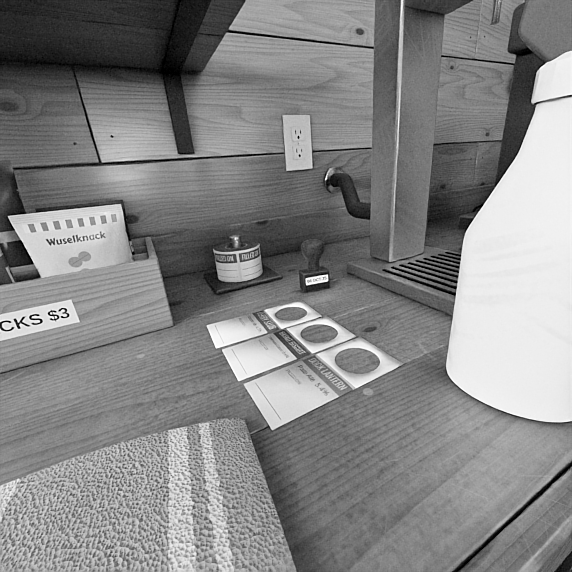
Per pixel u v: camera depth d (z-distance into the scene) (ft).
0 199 1.358
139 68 1.737
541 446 0.683
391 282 1.545
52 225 1.105
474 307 0.756
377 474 0.652
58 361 1.187
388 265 1.739
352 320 1.307
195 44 1.480
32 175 1.662
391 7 1.377
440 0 1.295
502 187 0.677
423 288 1.389
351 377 0.950
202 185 2.081
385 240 1.764
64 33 1.270
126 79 1.725
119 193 1.873
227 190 2.169
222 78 1.944
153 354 1.180
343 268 1.982
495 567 0.488
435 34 1.449
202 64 1.748
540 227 0.609
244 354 1.120
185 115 1.888
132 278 1.249
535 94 0.598
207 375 1.025
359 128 2.513
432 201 3.074
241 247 1.831
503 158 2.452
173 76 1.800
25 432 0.848
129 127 1.797
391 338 1.149
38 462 0.750
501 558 0.499
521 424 0.742
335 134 2.429
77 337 1.220
